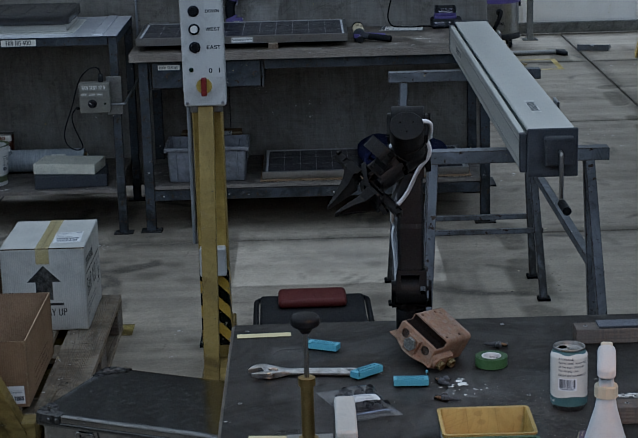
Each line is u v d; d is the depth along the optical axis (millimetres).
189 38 5392
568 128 4630
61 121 8390
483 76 5618
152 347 6143
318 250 7395
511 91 5237
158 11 8258
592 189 5055
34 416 5125
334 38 7606
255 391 3047
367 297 6379
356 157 8079
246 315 6493
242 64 7590
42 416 4534
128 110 8291
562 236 7518
